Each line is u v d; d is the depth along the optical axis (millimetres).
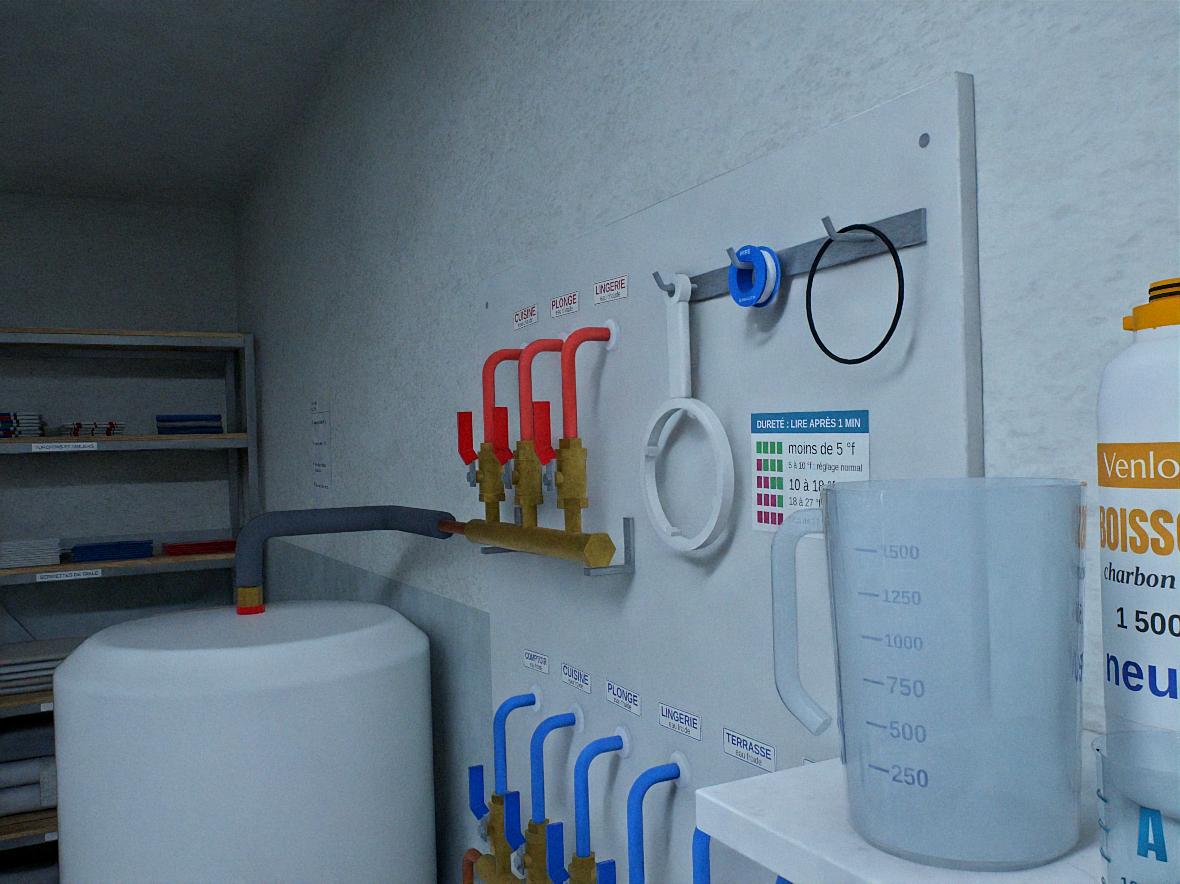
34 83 2365
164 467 3513
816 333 784
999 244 684
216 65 2291
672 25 1035
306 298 2605
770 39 895
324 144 2382
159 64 2275
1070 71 632
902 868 437
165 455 3515
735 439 927
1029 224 662
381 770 1459
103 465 3423
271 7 2005
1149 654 477
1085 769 558
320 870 1385
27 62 2241
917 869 435
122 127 2695
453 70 1603
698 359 977
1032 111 658
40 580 2926
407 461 1879
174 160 3005
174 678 1347
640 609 1091
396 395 1929
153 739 1333
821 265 808
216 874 1334
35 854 3316
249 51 2218
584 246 1181
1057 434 648
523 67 1365
